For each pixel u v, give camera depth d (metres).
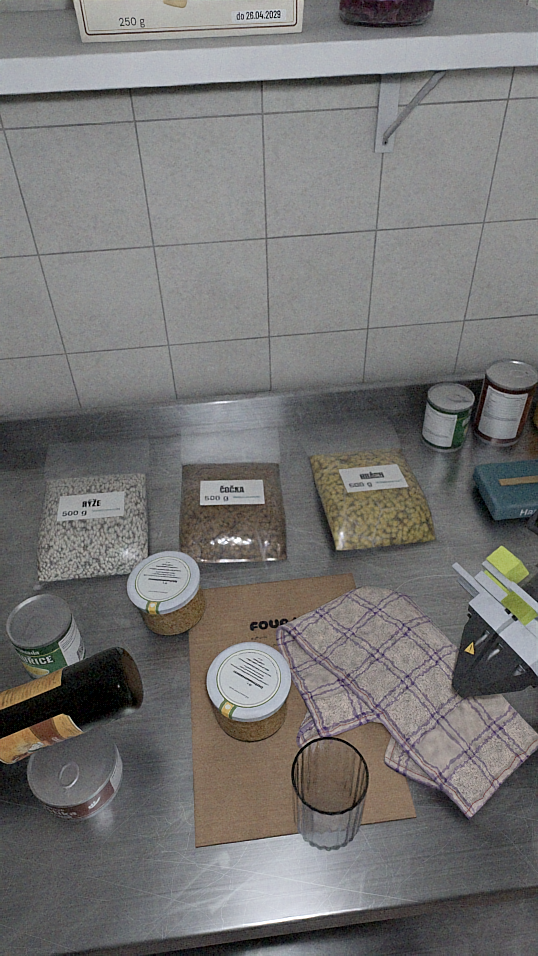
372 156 0.824
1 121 0.750
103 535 0.845
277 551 0.855
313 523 0.908
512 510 0.882
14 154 0.775
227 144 0.795
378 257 0.917
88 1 0.527
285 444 1.033
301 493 0.952
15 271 0.870
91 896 0.585
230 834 0.615
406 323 0.994
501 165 0.850
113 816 0.634
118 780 0.648
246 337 0.978
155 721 0.704
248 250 0.888
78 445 1.043
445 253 0.924
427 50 0.540
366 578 0.837
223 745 0.678
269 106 0.772
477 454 1.005
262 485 0.897
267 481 0.913
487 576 0.613
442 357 1.045
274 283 0.925
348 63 0.540
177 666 0.751
